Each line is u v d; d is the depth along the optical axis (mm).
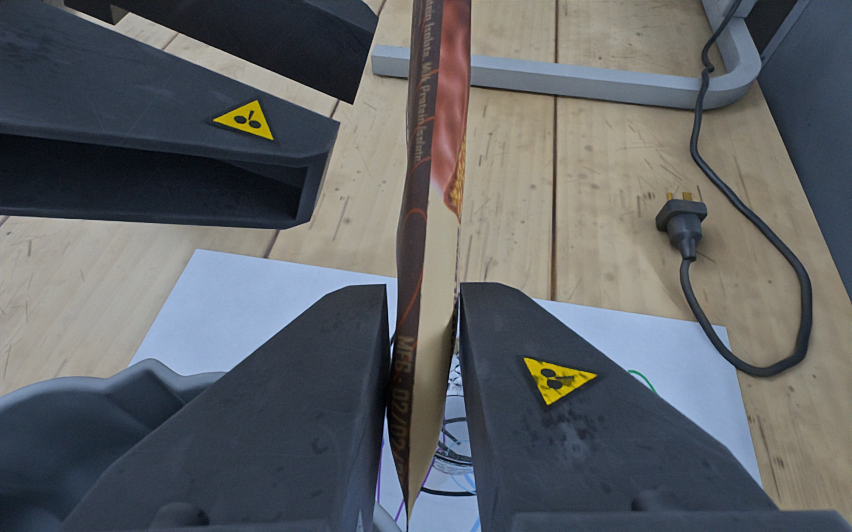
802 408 285
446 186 95
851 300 513
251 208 99
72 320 312
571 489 54
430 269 93
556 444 61
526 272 341
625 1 587
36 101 68
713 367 298
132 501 53
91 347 301
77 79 73
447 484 256
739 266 347
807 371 299
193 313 315
